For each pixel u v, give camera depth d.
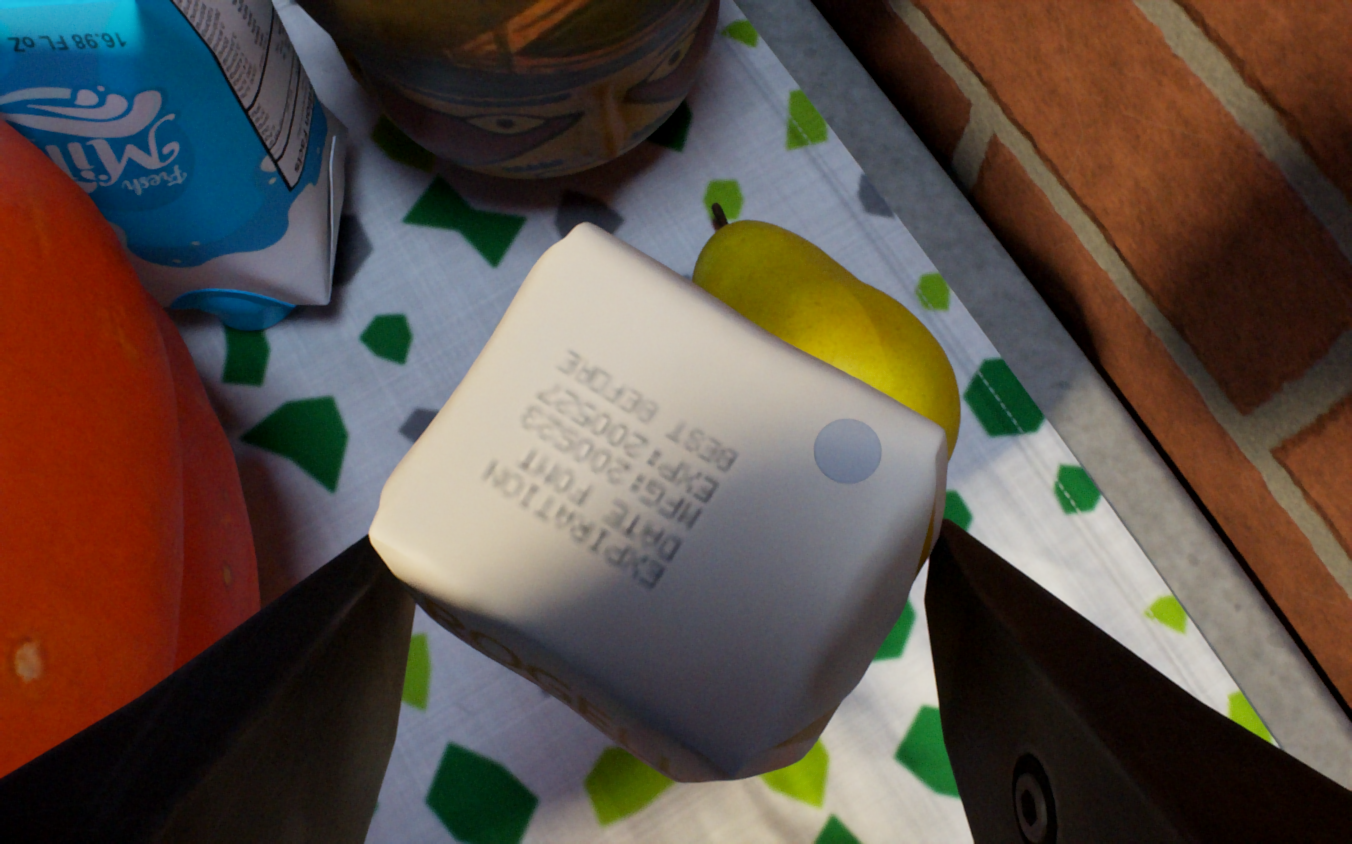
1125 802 0.082
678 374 0.106
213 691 0.091
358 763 0.109
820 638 0.099
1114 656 0.097
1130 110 0.291
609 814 0.324
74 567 0.177
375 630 0.111
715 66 0.397
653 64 0.313
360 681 0.108
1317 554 0.313
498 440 0.105
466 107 0.308
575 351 0.106
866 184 0.382
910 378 0.295
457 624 0.110
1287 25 0.230
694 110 0.391
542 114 0.313
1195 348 0.318
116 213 0.294
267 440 0.359
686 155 0.386
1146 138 0.291
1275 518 0.323
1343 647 0.323
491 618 0.103
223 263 0.321
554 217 0.380
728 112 0.391
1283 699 0.331
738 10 0.403
